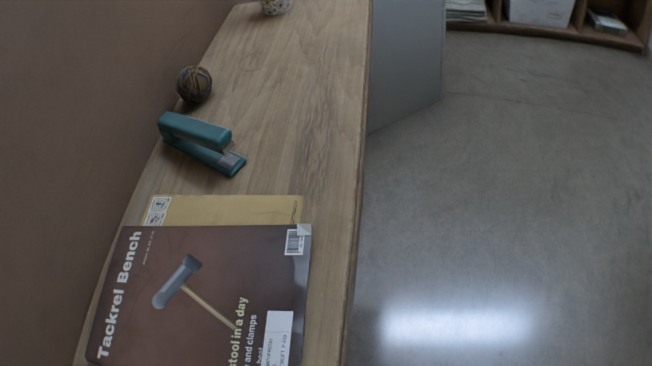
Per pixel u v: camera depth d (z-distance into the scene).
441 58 1.743
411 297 1.361
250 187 0.557
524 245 1.400
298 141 0.597
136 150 0.599
